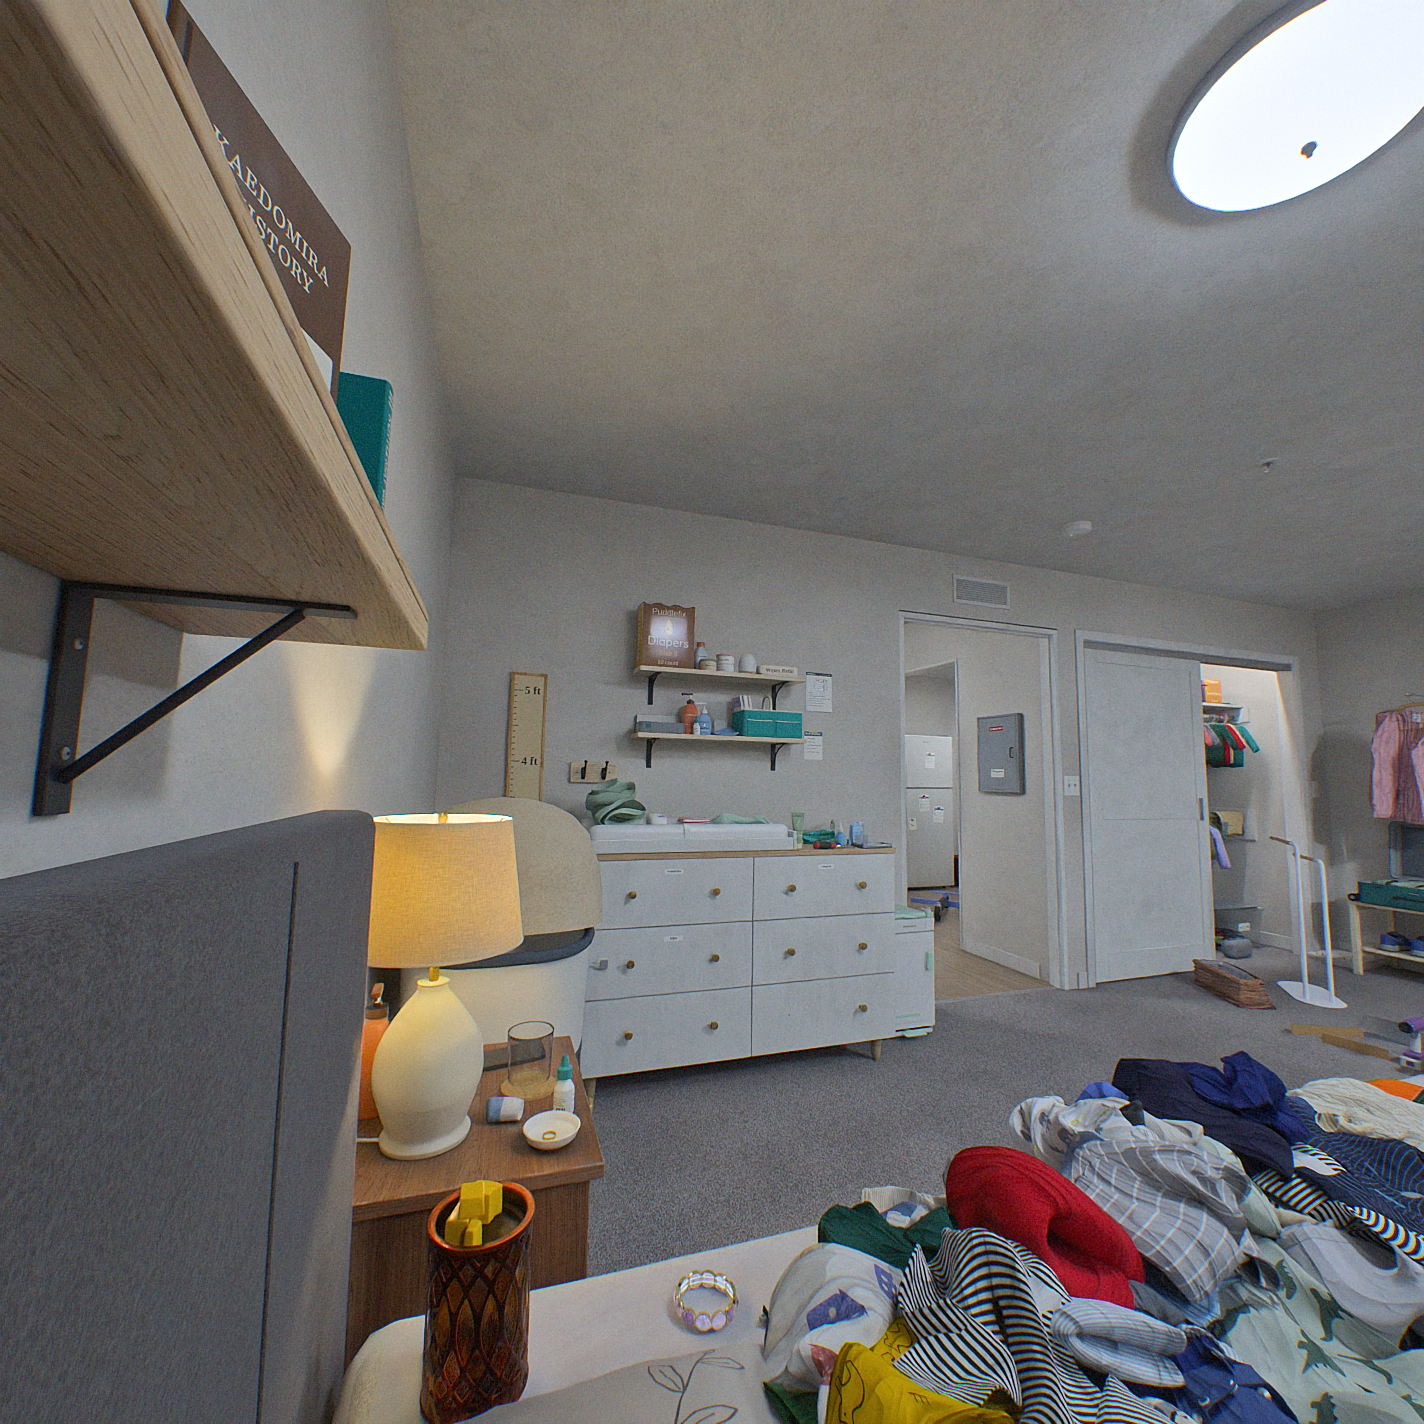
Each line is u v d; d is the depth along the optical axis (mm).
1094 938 3642
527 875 1388
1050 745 3687
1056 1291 573
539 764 2697
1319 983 3677
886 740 3285
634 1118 2129
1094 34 1048
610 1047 2208
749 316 1733
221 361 161
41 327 148
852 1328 530
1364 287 1569
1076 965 3562
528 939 2103
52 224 119
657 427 2301
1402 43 979
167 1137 291
